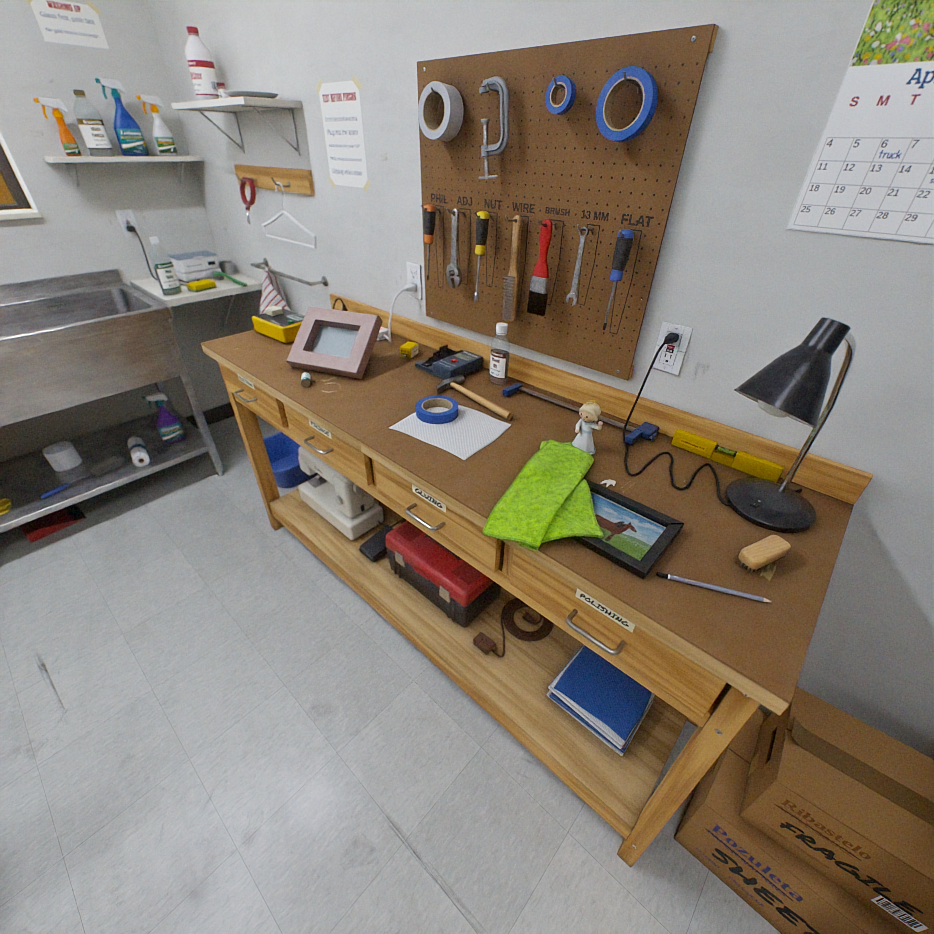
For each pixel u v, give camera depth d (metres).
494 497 0.917
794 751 0.943
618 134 0.879
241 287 2.223
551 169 1.054
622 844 1.137
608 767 1.170
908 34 0.647
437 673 1.548
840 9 0.683
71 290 2.112
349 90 1.392
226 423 2.893
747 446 1.005
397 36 1.205
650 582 0.744
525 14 0.975
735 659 0.634
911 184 0.706
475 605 1.475
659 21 0.830
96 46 1.888
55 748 1.341
